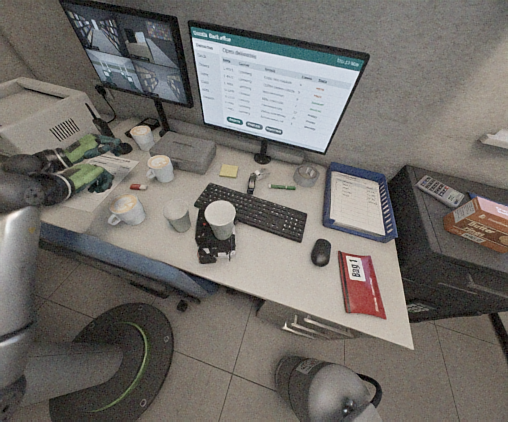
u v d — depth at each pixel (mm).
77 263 1256
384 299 587
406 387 1023
